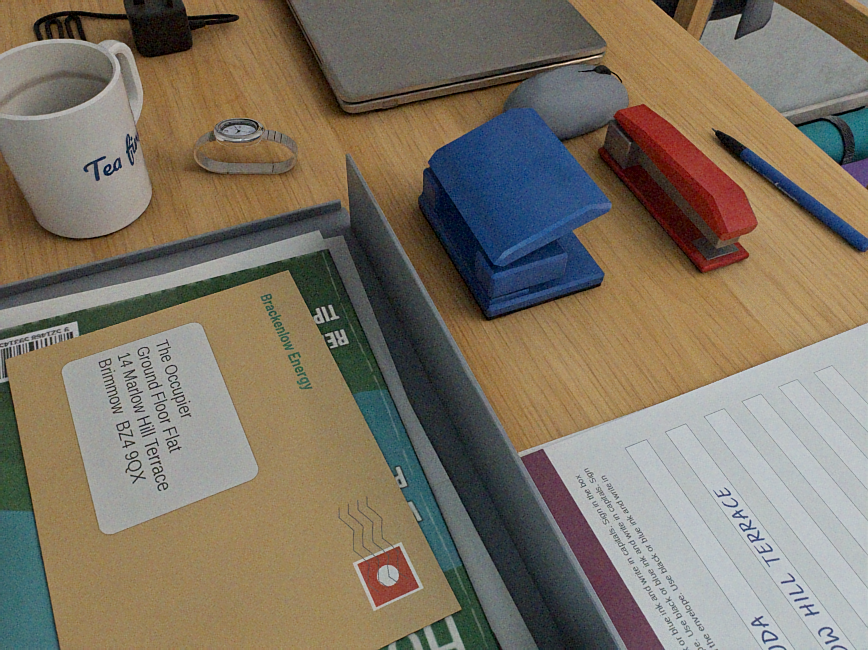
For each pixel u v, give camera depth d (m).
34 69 0.499
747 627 0.368
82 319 0.464
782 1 1.030
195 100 0.618
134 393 0.430
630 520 0.400
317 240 0.517
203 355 0.447
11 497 0.391
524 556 0.379
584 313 0.489
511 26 0.660
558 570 0.340
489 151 0.493
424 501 0.395
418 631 0.355
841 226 0.533
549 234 0.453
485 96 0.631
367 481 0.400
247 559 0.372
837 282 0.511
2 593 0.361
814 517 0.404
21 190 0.501
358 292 0.491
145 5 0.636
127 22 0.687
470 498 0.405
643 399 0.450
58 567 0.368
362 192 0.471
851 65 1.706
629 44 0.684
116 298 0.482
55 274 0.485
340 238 0.521
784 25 1.538
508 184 0.475
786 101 1.708
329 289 0.483
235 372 0.440
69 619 0.353
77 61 0.502
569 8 0.680
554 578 0.348
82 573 0.366
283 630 0.352
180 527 0.382
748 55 1.559
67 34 0.673
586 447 0.426
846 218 0.550
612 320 0.486
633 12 0.717
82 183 0.484
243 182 0.559
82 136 0.462
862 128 1.675
